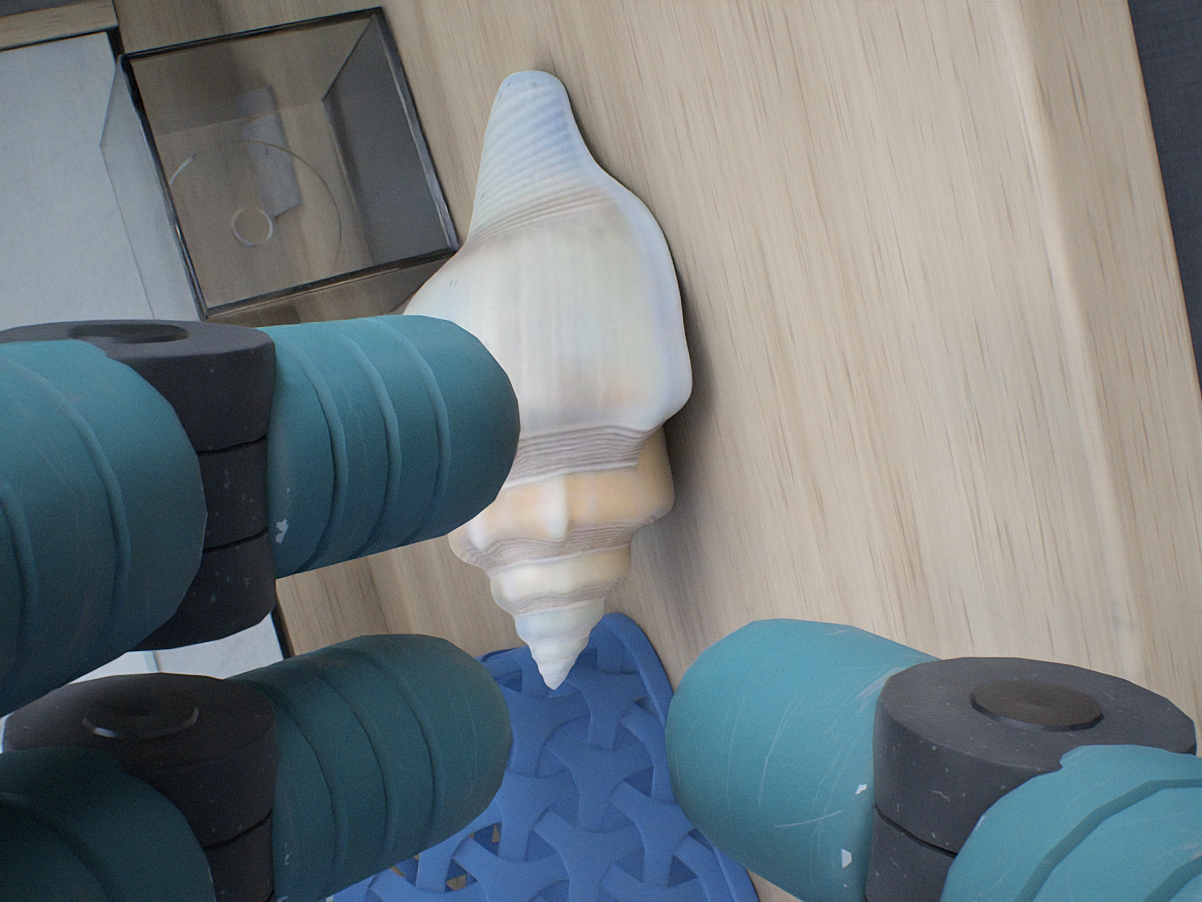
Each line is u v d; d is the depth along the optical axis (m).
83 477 0.106
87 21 0.558
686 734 0.166
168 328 0.133
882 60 0.230
